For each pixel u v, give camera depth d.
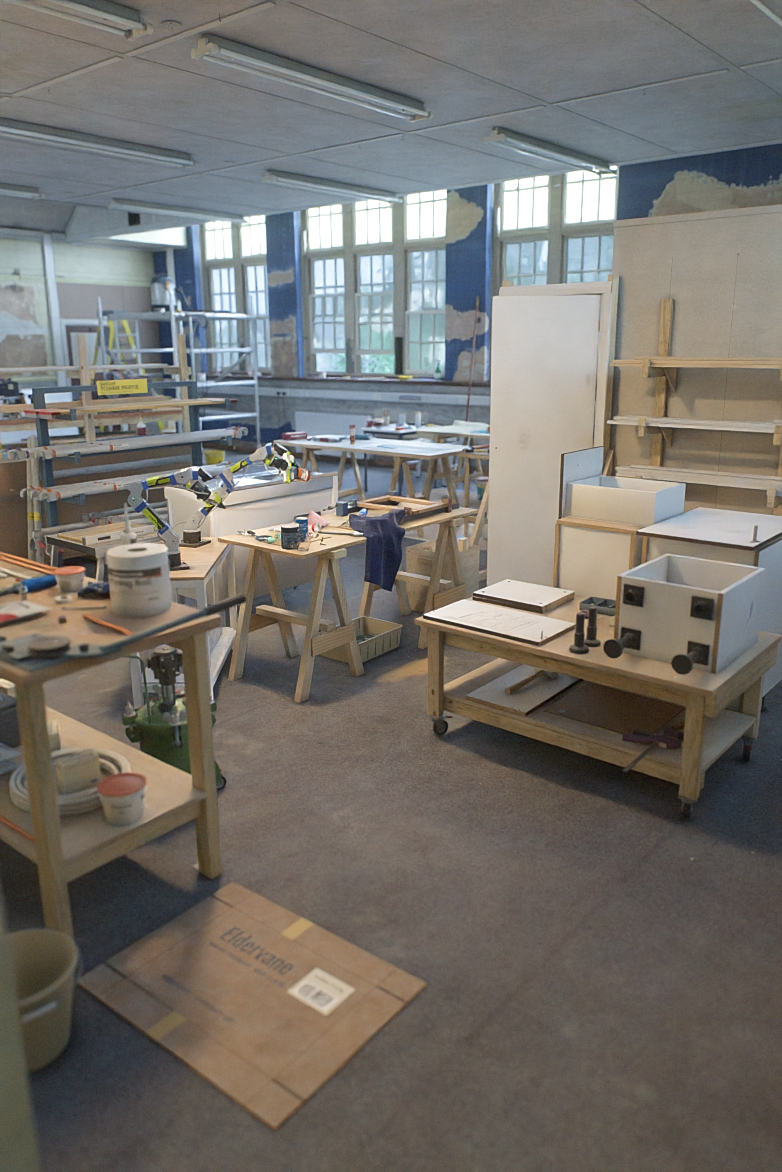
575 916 2.691
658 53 4.807
